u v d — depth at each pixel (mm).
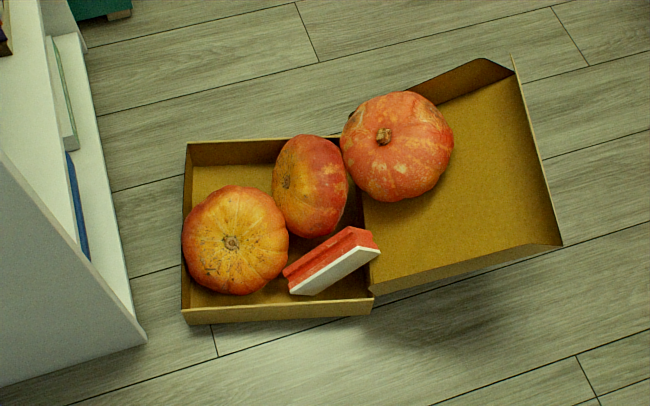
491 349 1059
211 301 1084
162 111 1266
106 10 1330
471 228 963
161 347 1048
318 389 1022
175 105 1273
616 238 1160
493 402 1019
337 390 1022
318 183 1011
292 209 1042
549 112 1288
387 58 1343
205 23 1376
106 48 1337
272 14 1392
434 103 1075
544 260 1136
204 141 1142
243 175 1200
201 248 1016
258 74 1315
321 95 1294
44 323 848
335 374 1034
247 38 1359
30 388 1012
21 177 577
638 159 1241
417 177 963
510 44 1369
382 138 965
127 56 1328
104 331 943
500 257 884
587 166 1230
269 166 1211
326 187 1011
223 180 1194
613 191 1206
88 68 1311
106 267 1038
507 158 971
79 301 823
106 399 1007
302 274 1032
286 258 1050
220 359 1041
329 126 1259
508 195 949
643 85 1326
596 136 1263
